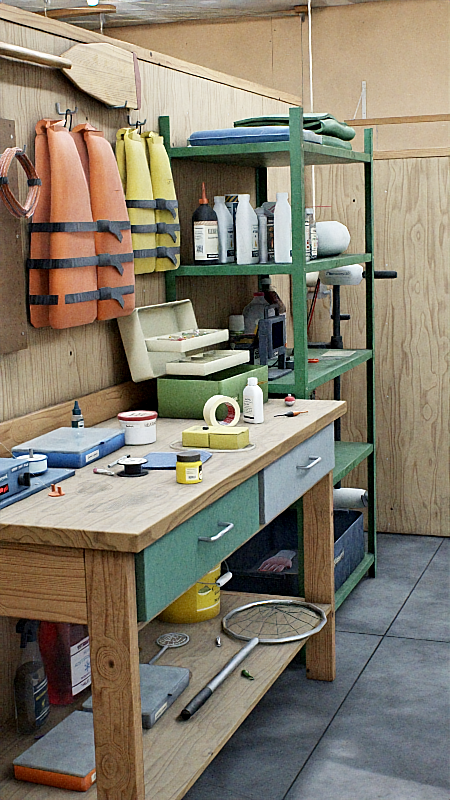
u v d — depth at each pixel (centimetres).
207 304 403.6
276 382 362.8
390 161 493.6
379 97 712.7
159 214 341.2
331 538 350.2
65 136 286.0
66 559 215.0
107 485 243.9
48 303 281.2
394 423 511.8
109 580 212.4
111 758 218.6
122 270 309.6
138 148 328.6
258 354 378.6
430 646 383.6
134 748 216.5
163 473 253.9
